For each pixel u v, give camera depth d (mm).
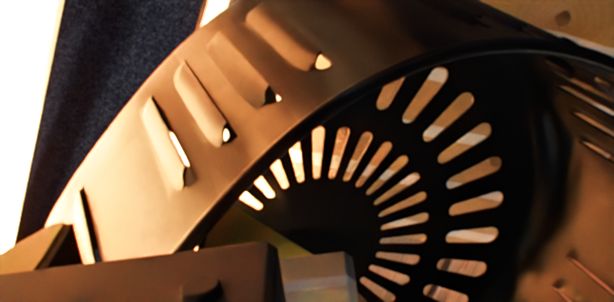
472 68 291
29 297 129
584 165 300
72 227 195
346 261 154
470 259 327
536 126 310
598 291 300
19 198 435
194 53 232
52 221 245
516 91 301
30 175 1286
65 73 1200
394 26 196
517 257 333
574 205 313
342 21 205
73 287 130
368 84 168
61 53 1183
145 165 210
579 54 184
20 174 423
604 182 292
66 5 1145
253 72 198
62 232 192
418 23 196
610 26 683
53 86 1209
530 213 328
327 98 174
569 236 316
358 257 307
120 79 1214
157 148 209
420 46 182
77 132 1254
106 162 232
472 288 334
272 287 125
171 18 1171
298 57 194
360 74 177
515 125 308
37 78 395
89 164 242
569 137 302
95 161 239
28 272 137
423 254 317
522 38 178
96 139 1263
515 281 334
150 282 129
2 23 378
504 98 301
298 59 194
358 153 728
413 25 195
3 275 137
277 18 216
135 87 1223
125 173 217
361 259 308
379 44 187
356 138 286
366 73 177
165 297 124
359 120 283
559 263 319
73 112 1235
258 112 186
